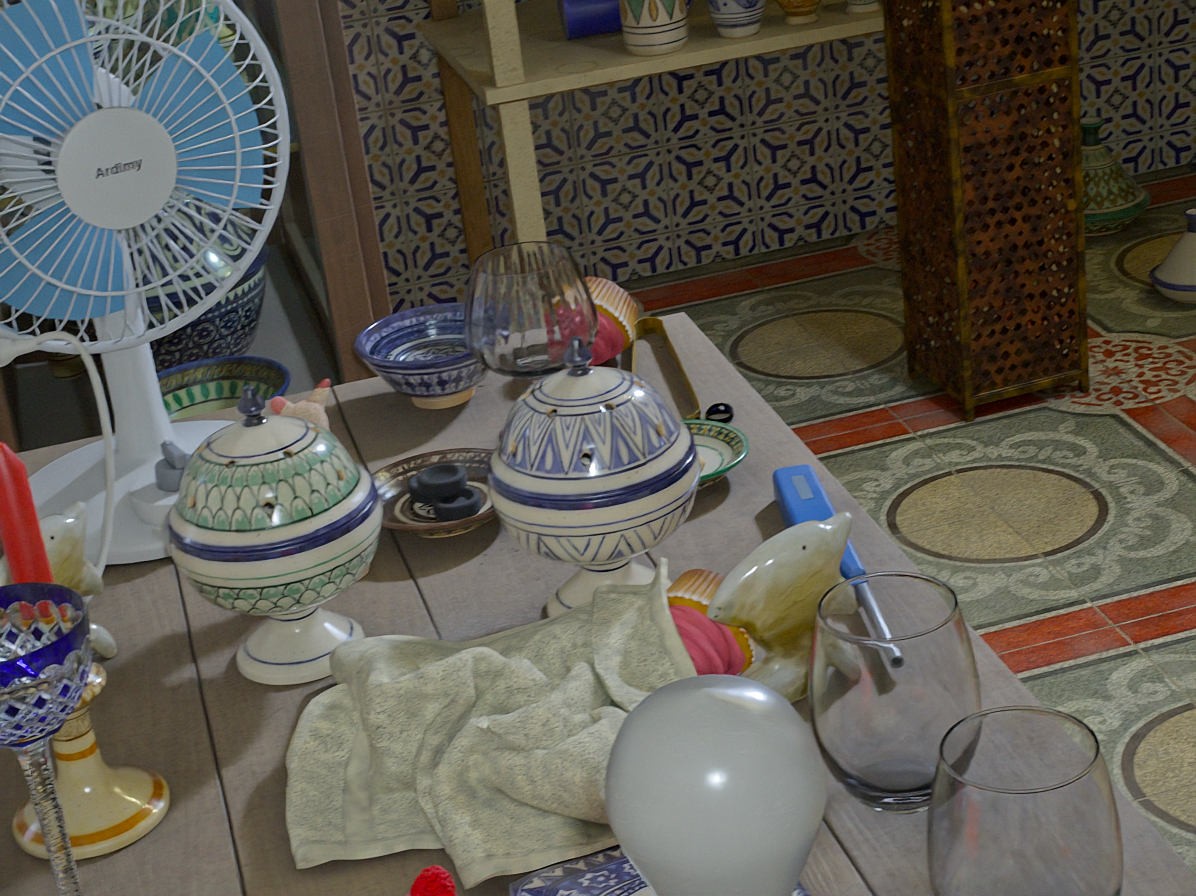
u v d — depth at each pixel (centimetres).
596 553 130.6
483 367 167.3
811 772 55.4
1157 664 285.3
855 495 339.2
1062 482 334.9
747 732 54.6
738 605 122.0
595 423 129.1
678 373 170.3
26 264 142.6
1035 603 303.0
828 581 123.0
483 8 353.0
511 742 116.2
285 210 278.4
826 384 378.5
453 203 420.2
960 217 343.6
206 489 128.9
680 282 431.4
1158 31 444.9
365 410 171.1
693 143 428.2
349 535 129.8
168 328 152.7
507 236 425.5
